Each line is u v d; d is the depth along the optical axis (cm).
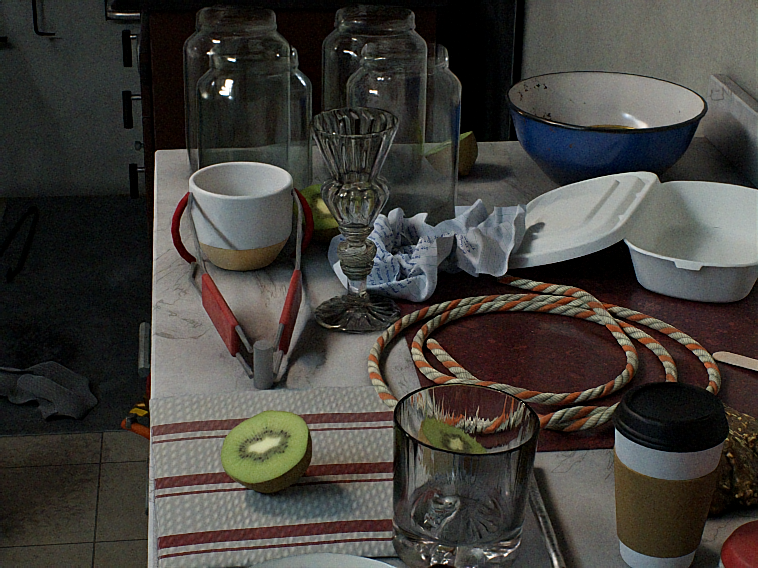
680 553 89.9
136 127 385.0
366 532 94.3
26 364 302.6
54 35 368.4
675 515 88.2
